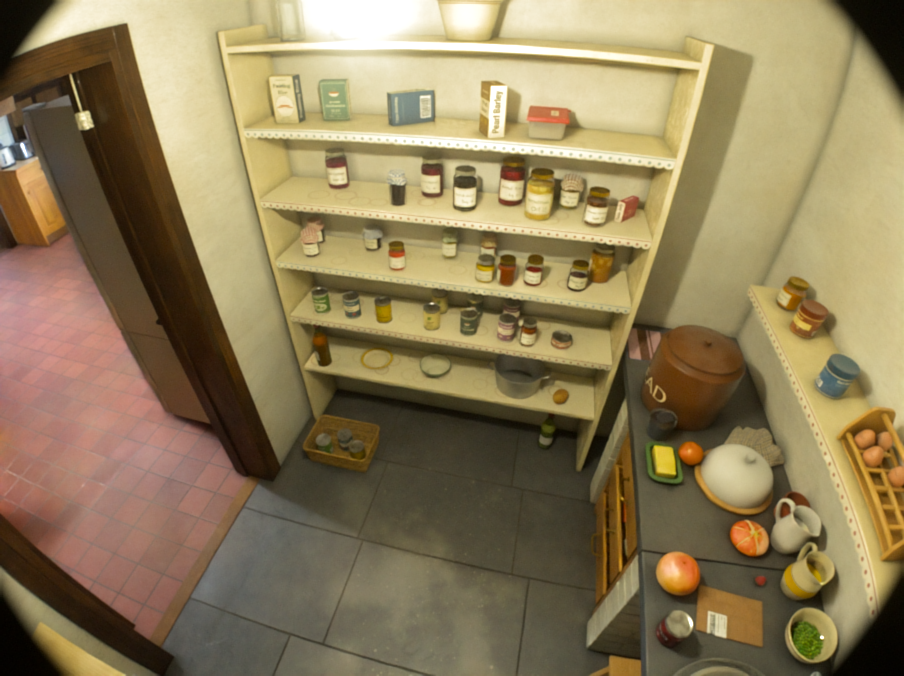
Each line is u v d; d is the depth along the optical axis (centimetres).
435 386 220.9
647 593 109.9
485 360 235.5
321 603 181.0
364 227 193.4
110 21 100.2
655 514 127.7
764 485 123.6
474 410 262.5
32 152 406.5
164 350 217.1
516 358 226.0
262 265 192.7
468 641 170.3
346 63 158.7
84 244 183.1
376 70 158.2
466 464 236.7
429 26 145.1
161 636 165.2
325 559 196.2
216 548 197.4
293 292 210.2
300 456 239.8
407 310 213.4
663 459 138.0
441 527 209.2
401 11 143.8
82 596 116.1
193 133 140.2
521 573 192.1
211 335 165.4
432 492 223.7
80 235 180.1
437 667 162.6
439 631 173.3
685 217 165.5
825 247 132.7
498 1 122.5
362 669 161.5
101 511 208.4
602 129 153.6
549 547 201.4
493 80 151.9
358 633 172.0
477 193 177.7
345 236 207.0
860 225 115.3
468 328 195.1
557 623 175.3
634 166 158.7
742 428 152.3
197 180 146.4
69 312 342.5
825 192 134.7
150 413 260.9
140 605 174.6
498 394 216.9
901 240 97.0
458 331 201.0
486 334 199.4
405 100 149.4
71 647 89.9
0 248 440.7
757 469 126.0
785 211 154.0
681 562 106.7
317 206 169.2
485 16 123.8
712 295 182.5
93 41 96.3
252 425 201.5
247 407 195.6
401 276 181.1
